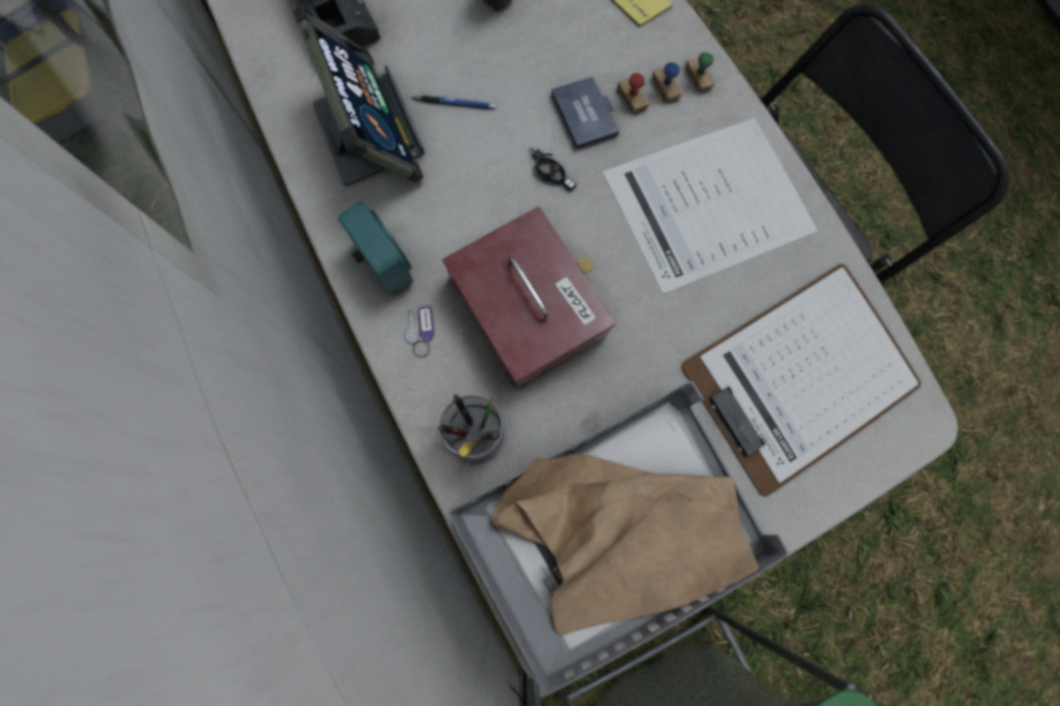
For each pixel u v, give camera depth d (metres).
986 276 1.804
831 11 1.997
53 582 0.259
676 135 1.080
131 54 0.800
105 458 0.354
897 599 1.625
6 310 0.317
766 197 1.057
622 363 1.001
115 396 0.401
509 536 0.880
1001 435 1.713
